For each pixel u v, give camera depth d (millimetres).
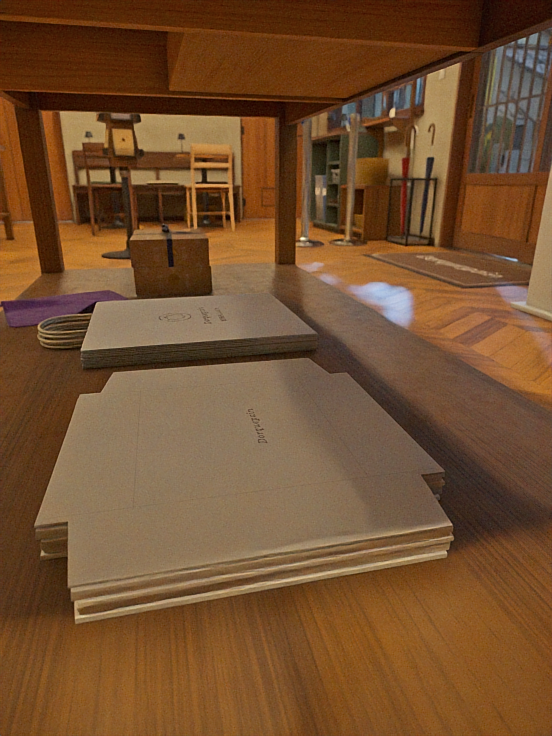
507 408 565
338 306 1020
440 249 3725
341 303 1044
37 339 804
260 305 913
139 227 5382
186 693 250
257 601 305
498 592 312
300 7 521
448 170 3633
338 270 2844
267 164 6279
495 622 291
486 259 3257
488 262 3099
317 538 316
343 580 321
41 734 232
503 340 1605
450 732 233
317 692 251
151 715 240
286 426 460
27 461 456
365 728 234
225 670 262
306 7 523
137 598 293
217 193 6267
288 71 734
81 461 402
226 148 4622
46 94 1246
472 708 243
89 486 369
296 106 1270
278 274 1364
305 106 1201
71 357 723
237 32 519
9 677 258
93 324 790
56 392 604
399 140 4317
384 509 344
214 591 307
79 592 280
